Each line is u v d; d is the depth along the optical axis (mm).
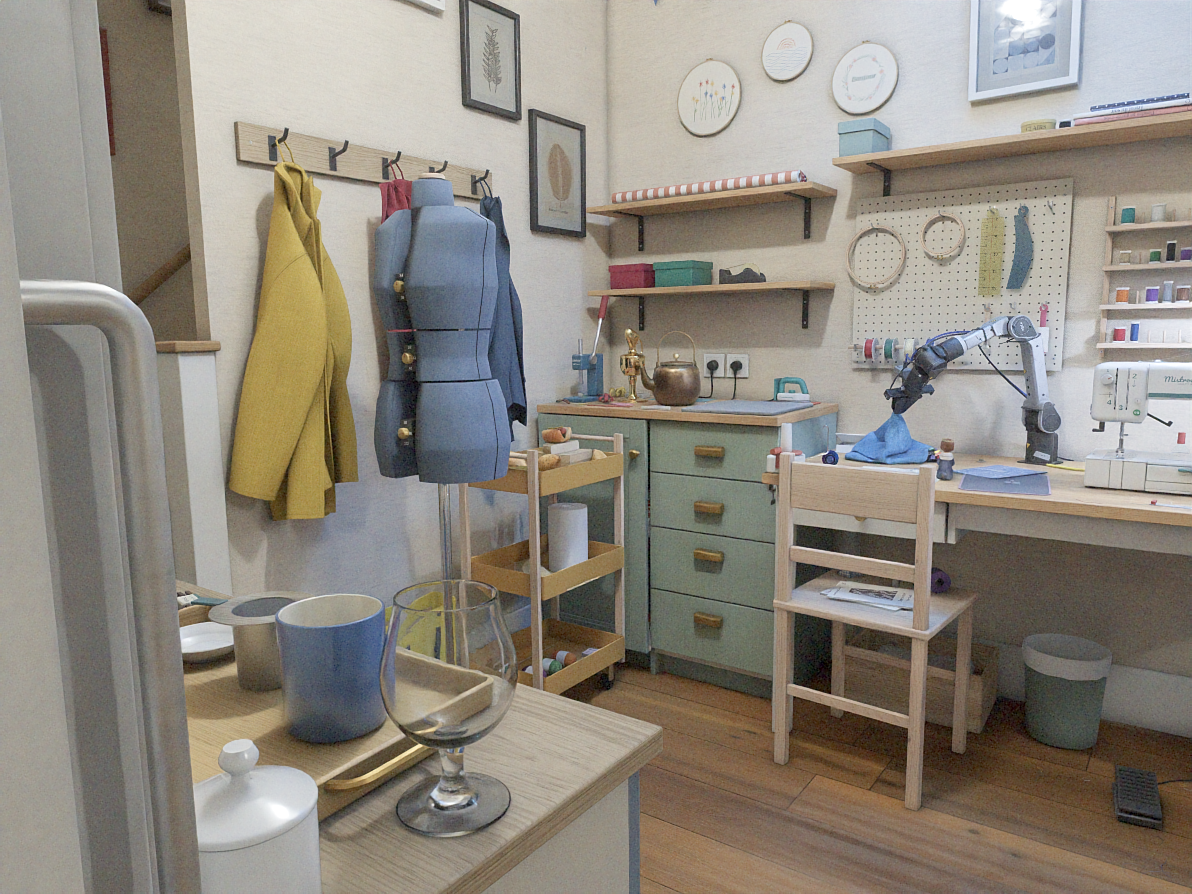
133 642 284
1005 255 2515
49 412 253
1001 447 2602
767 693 2683
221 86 2019
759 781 2197
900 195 2667
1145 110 2112
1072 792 2125
